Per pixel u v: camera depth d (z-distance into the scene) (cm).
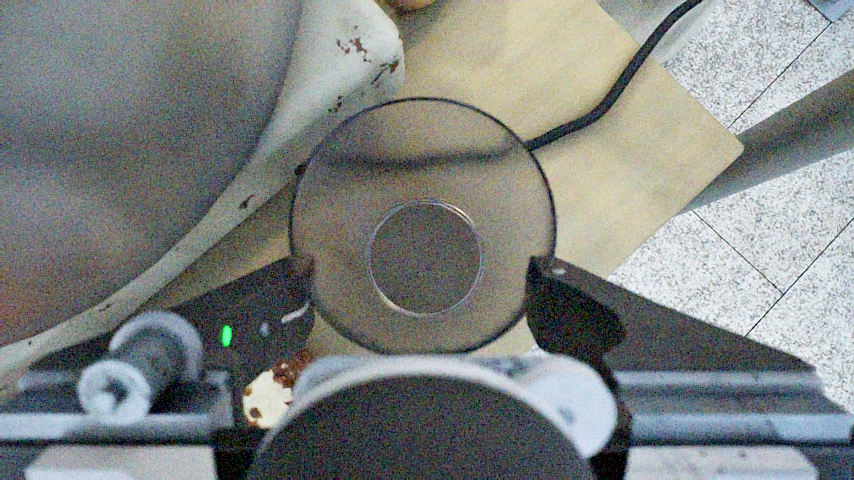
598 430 7.9
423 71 28.2
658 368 10.3
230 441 9.3
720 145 27.1
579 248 26.3
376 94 23.9
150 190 14.6
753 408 9.3
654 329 12.0
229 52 14.7
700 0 28.2
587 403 7.8
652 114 27.5
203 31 13.1
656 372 10.2
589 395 7.7
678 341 11.4
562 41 28.3
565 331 15.4
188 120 14.2
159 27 11.6
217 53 14.1
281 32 17.7
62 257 13.7
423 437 5.7
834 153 27.9
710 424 9.2
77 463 8.6
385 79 23.3
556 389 7.7
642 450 9.0
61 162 11.2
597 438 7.9
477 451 5.6
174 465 8.6
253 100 17.1
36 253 12.8
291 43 18.8
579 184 26.9
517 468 5.6
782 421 9.1
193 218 17.6
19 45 8.9
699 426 9.2
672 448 9.0
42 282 14.1
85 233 13.7
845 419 9.1
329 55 21.1
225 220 23.2
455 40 28.4
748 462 8.7
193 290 26.4
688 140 27.2
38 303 15.0
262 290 14.7
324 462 5.7
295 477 5.6
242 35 15.1
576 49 28.2
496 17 28.6
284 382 23.6
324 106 21.5
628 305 13.4
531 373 7.9
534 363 8.1
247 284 15.0
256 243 26.7
